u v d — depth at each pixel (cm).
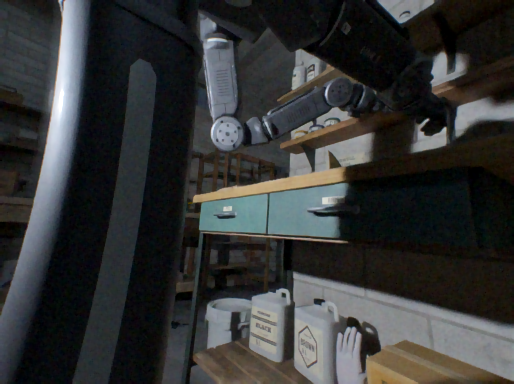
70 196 18.9
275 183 74.3
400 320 105.2
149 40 22.8
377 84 39.2
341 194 57.8
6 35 234.5
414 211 46.3
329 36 29.7
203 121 337.5
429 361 73.5
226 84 64.6
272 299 113.4
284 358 106.7
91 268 18.8
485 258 89.9
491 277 88.4
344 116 139.1
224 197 96.3
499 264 87.5
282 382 93.2
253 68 359.7
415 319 101.6
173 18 24.0
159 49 23.2
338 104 63.4
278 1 26.7
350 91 62.5
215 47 63.5
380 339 109.9
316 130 138.9
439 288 97.2
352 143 132.4
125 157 20.6
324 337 92.4
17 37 237.9
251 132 65.9
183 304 248.9
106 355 18.9
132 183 20.7
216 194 101.6
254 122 65.5
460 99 97.0
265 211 77.7
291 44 31.1
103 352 18.8
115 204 19.9
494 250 41.2
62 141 19.5
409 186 47.5
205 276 269.7
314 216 62.7
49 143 20.0
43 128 238.9
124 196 20.3
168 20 23.7
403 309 104.9
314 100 63.8
